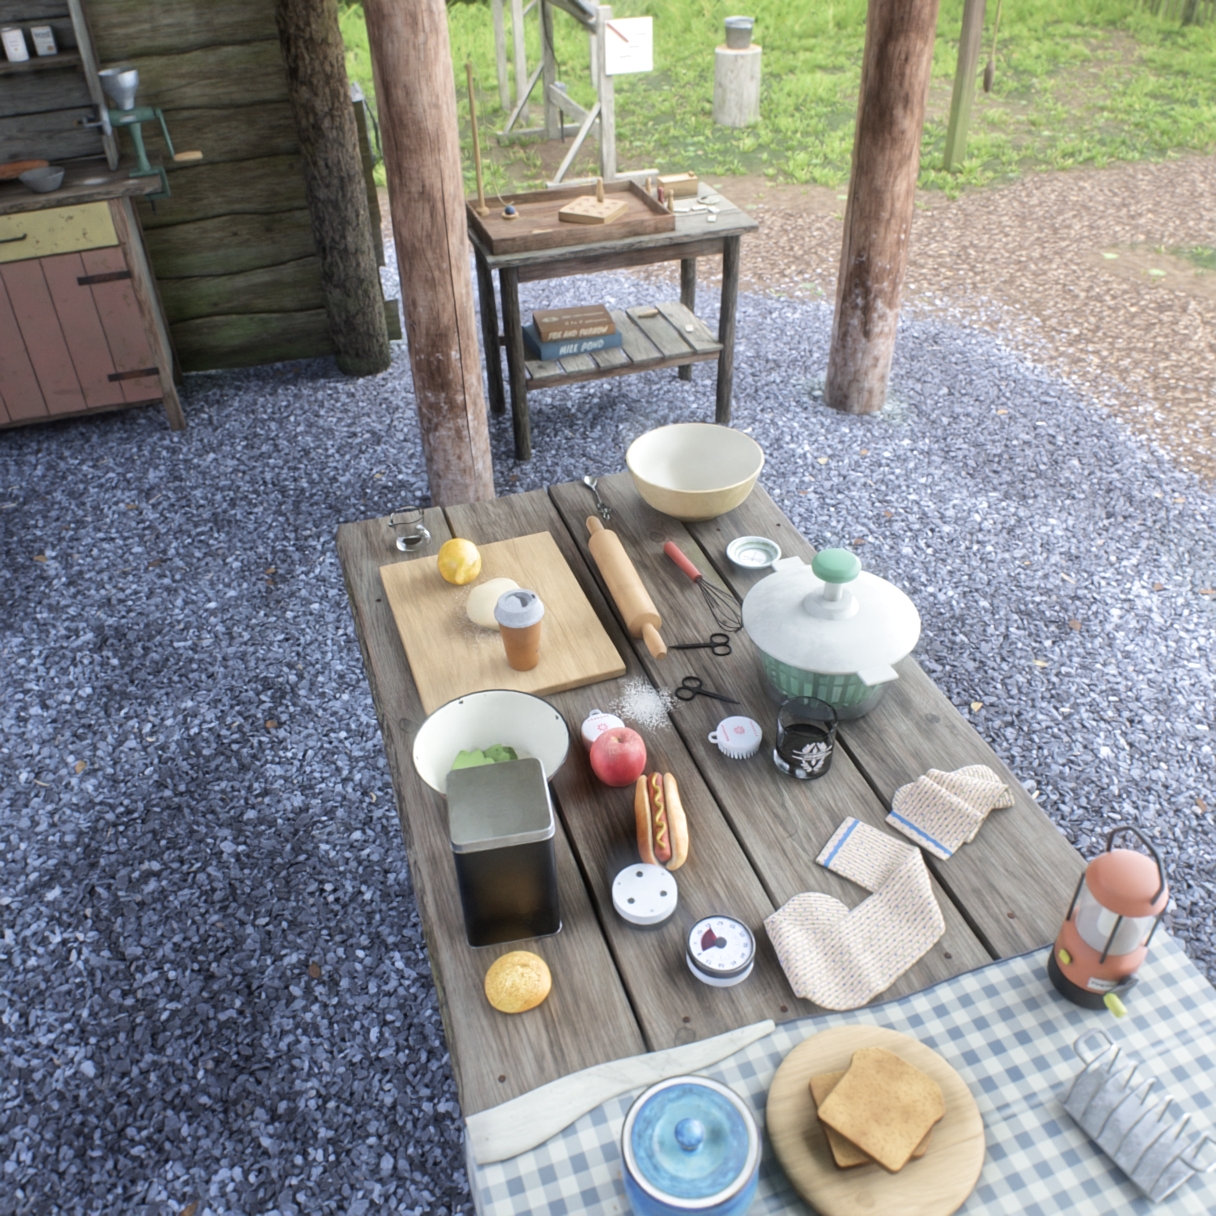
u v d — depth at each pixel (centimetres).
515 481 366.3
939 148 664.0
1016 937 131.5
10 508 359.4
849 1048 118.5
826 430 390.1
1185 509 342.1
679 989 127.0
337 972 216.0
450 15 981.1
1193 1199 105.5
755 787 151.9
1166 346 435.7
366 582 193.6
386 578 190.9
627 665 173.5
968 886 137.7
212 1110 194.5
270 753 265.3
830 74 839.4
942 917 134.1
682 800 150.3
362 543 203.7
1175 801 245.4
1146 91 786.9
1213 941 215.4
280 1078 198.3
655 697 167.1
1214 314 460.9
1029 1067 117.9
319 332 441.3
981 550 325.8
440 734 154.4
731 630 180.1
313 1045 203.7
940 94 781.1
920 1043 119.0
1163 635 292.2
